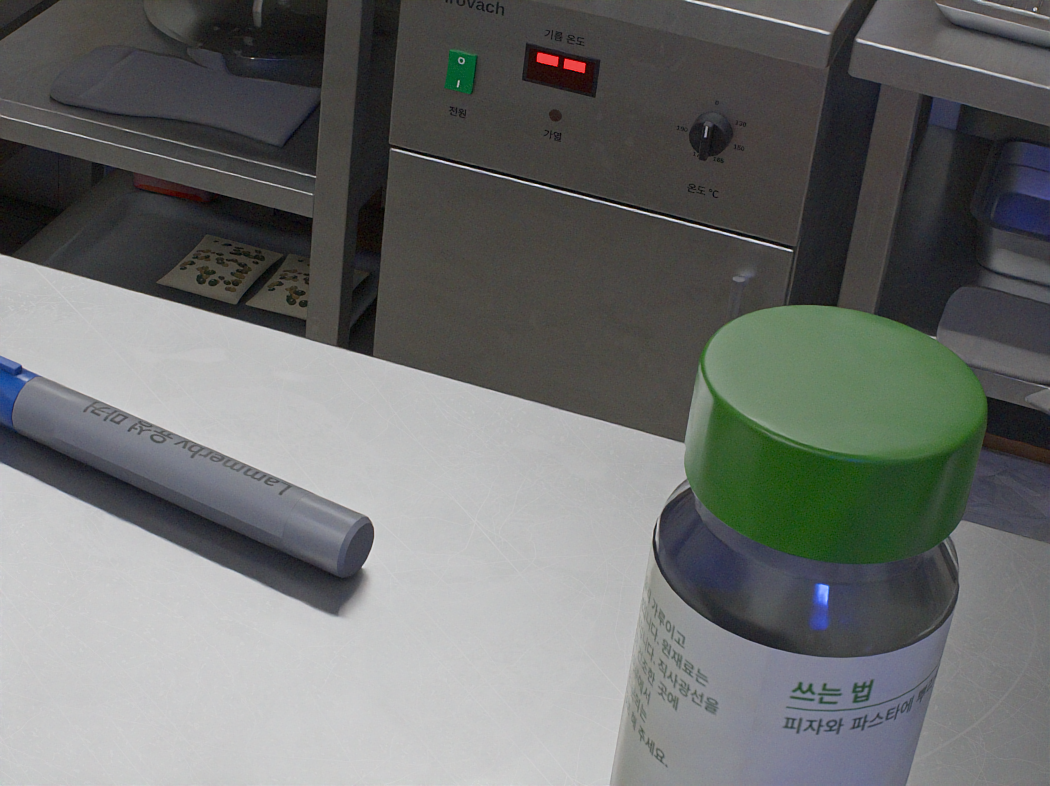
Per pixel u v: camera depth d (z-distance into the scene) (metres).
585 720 0.463
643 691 0.375
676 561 0.394
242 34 2.748
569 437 0.554
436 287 2.409
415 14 2.255
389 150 2.543
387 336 2.462
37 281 0.590
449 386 0.568
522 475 0.537
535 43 2.227
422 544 0.509
